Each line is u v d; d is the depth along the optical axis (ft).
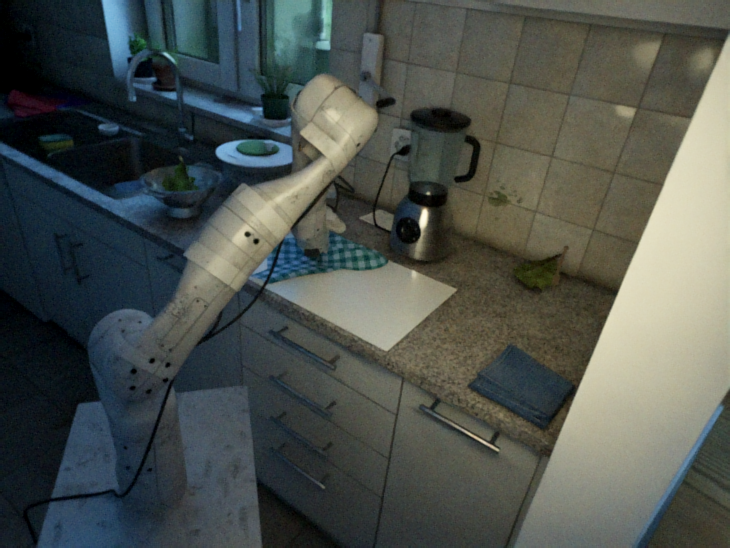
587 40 3.781
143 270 5.165
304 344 4.044
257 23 6.309
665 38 3.509
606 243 4.243
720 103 1.384
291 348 4.168
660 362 1.738
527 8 3.934
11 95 7.294
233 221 2.157
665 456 1.856
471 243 4.892
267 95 5.988
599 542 2.178
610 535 2.131
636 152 3.865
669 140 3.714
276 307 3.865
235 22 6.540
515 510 3.366
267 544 5.289
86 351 7.527
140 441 2.333
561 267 4.548
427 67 4.588
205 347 5.010
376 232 4.924
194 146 6.577
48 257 6.526
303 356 4.112
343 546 5.296
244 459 2.931
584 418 1.993
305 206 2.306
